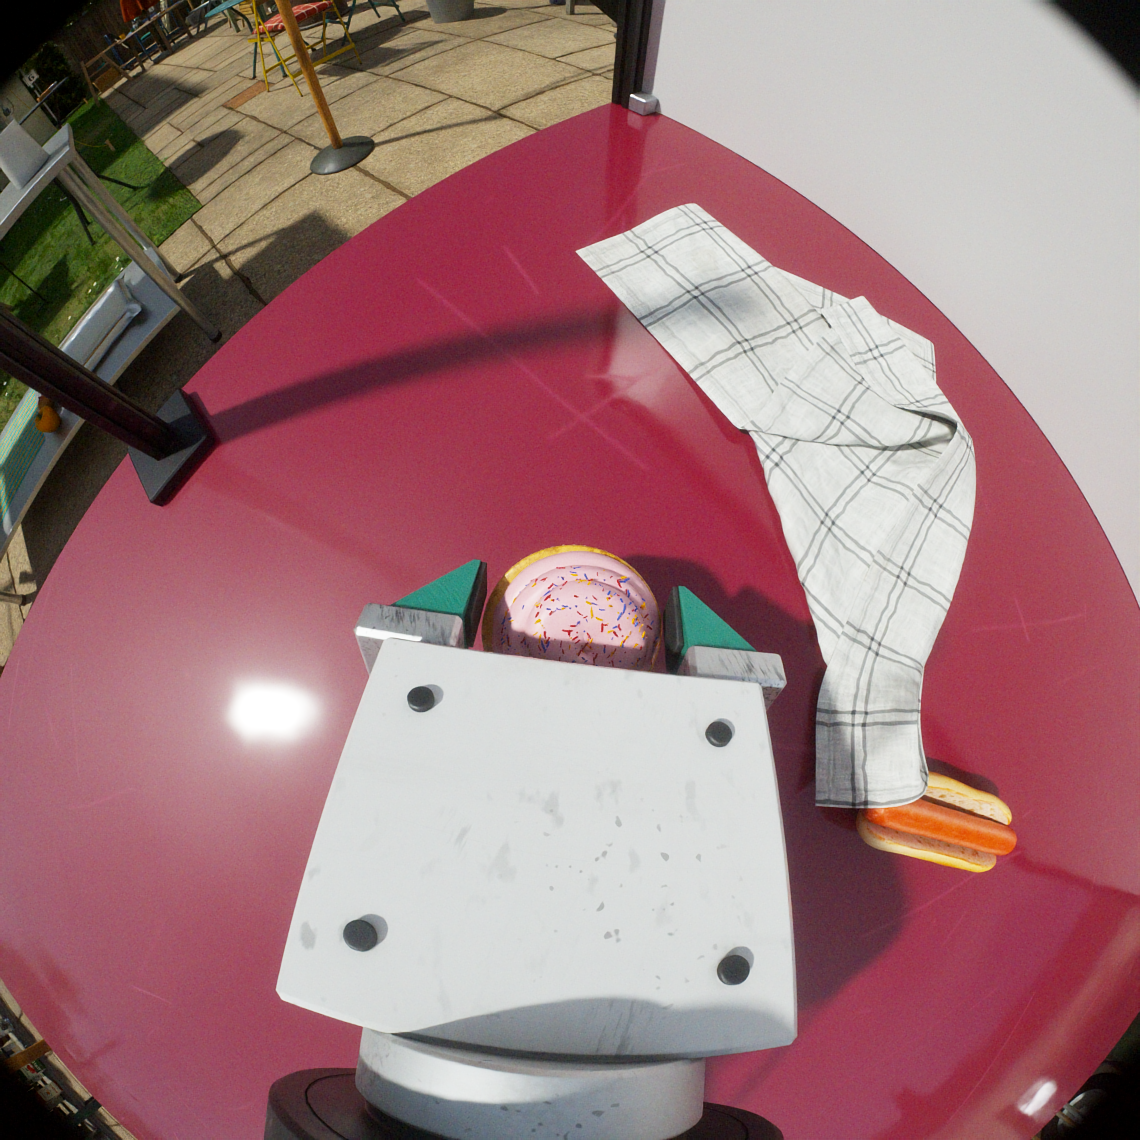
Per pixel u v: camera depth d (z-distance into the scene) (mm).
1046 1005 182
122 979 189
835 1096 185
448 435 259
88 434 1177
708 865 84
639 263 279
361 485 254
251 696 235
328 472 256
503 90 1454
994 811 196
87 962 187
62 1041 149
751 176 302
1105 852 210
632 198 293
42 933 185
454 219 288
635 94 300
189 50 2062
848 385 261
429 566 248
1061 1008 177
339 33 1714
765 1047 57
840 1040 197
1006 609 246
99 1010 176
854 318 267
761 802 94
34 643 235
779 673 131
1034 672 239
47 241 1419
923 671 238
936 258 251
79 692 230
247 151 1428
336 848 78
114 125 1756
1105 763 225
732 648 140
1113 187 89
